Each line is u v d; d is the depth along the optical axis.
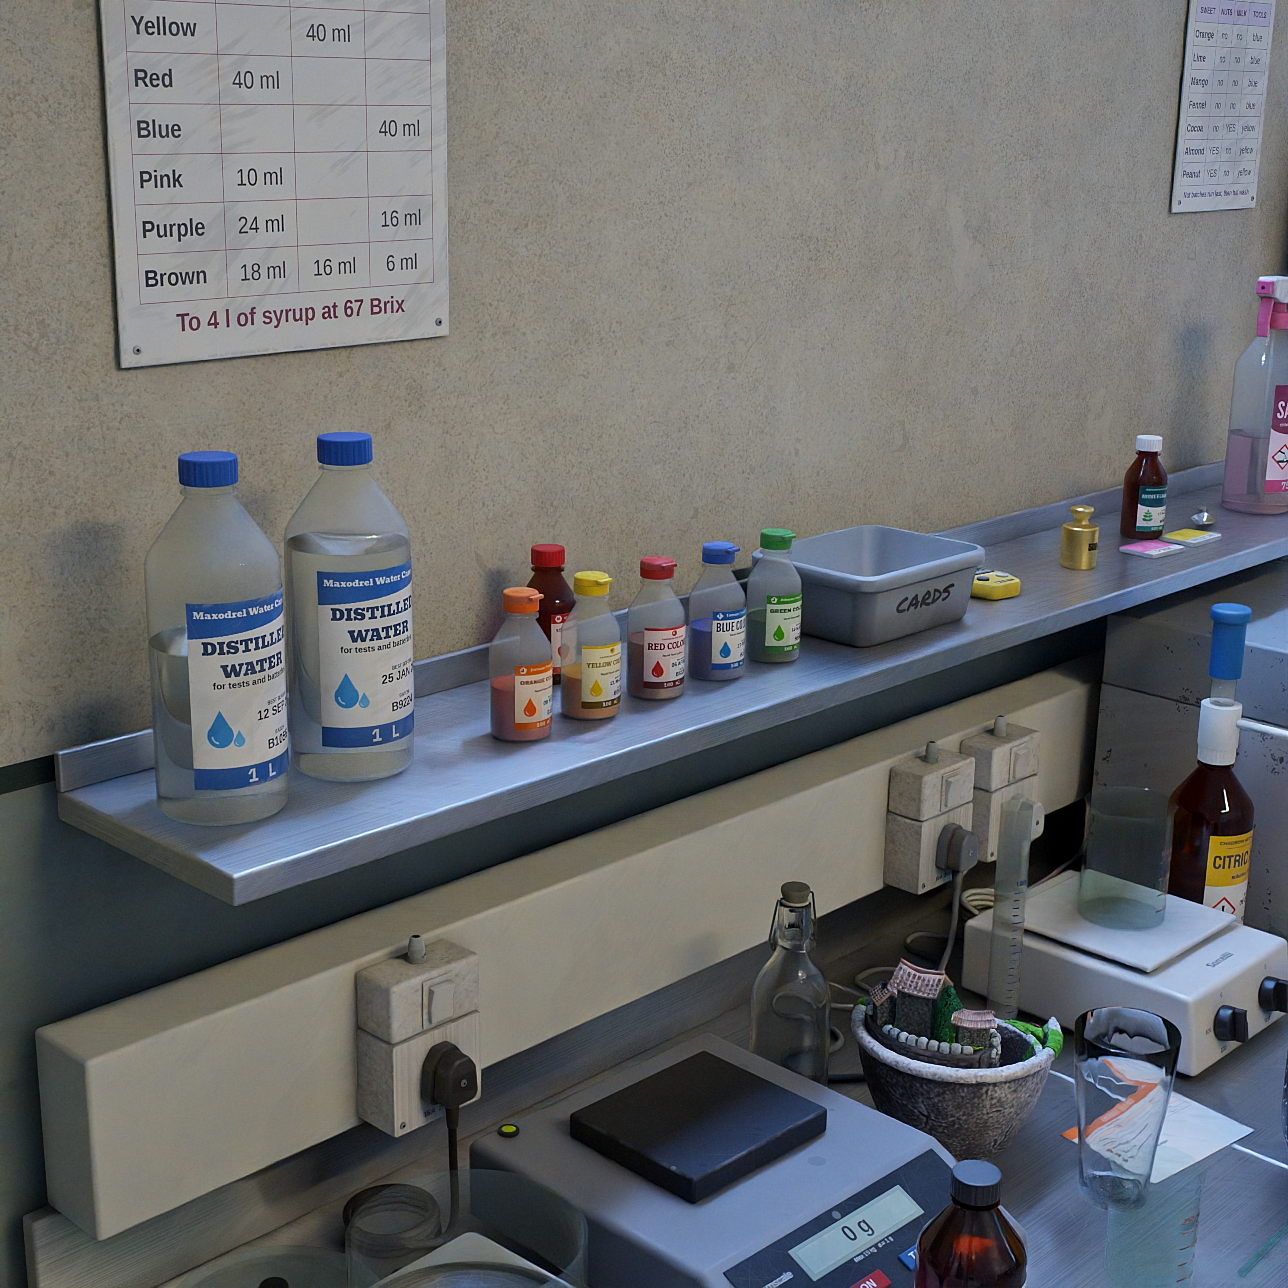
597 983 1.739
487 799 1.386
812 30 1.823
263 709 1.305
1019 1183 1.685
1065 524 2.077
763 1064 1.706
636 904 1.756
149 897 1.478
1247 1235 1.614
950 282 2.063
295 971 1.503
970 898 2.231
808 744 2.048
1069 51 2.136
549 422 1.680
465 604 1.652
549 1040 1.795
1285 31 2.476
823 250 1.900
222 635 1.275
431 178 1.524
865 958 2.116
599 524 1.751
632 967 1.770
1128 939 1.935
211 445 1.436
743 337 1.841
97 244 1.336
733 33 1.747
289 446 1.487
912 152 1.971
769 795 1.896
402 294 1.526
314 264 1.460
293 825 1.321
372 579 1.362
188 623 1.271
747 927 1.885
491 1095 1.753
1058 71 2.128
